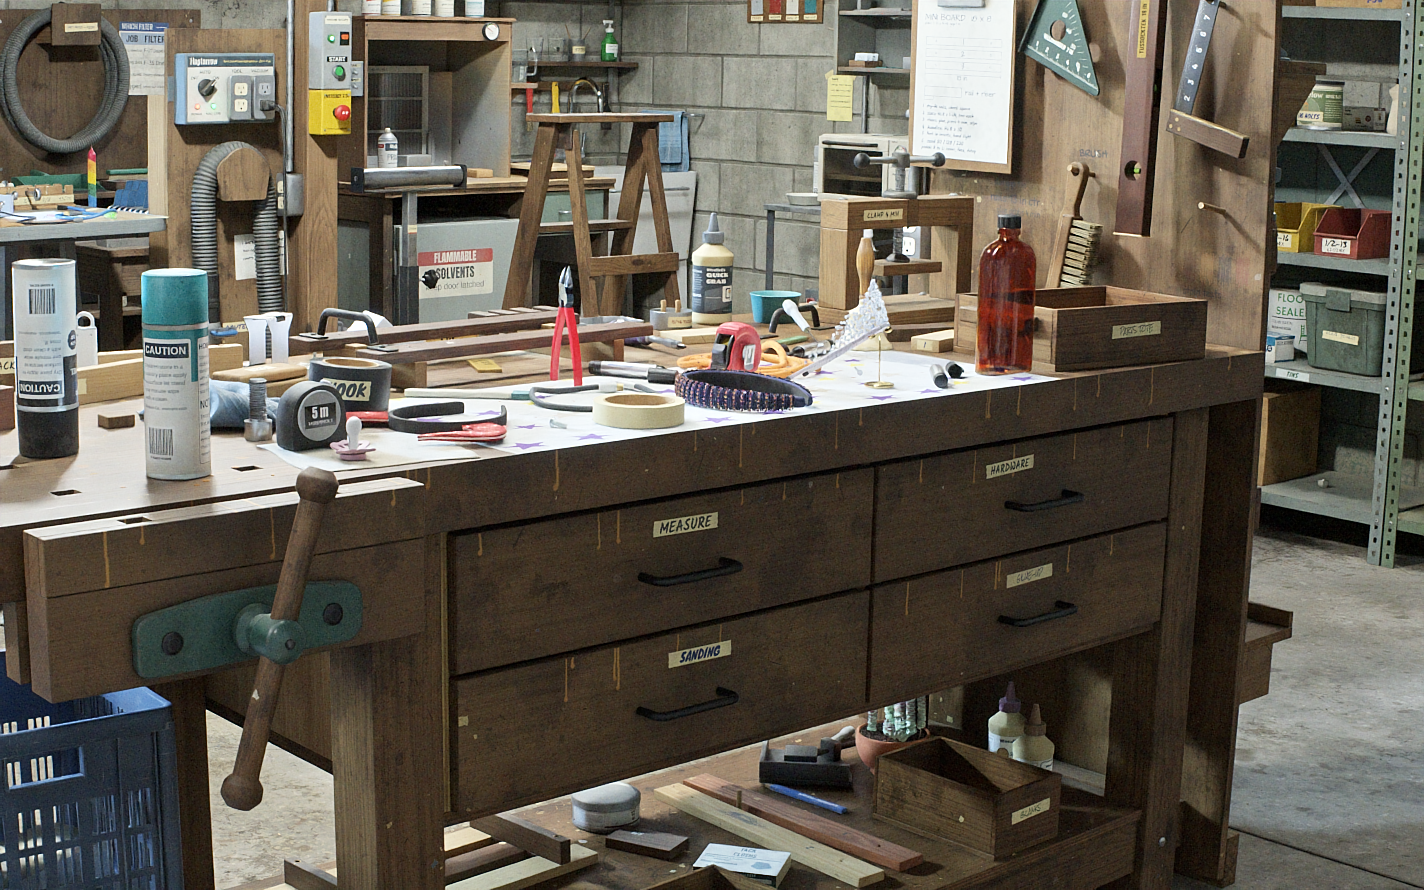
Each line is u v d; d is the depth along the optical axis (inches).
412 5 277.39
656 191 220.54
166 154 190.28
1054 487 112.22
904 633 105.60
